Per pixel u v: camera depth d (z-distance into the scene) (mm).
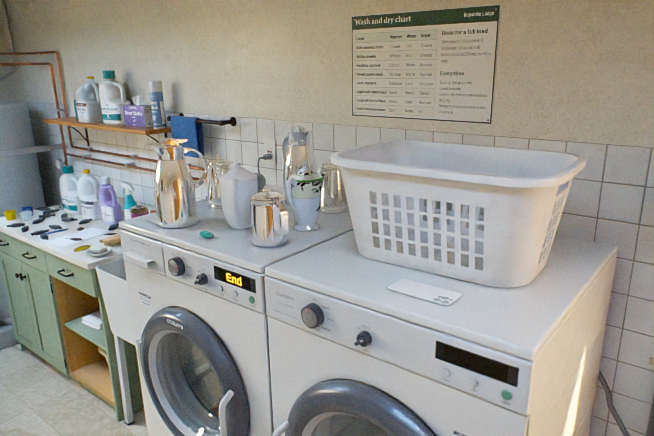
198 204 1973
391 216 1301
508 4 1594
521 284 1211
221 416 1490
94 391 2863
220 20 2379
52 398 2962
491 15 1630
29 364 3304
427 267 1297
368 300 1165
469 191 1152
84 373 3004
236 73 2396
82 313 3008
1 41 3785
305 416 1327
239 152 2510
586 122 1536
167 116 2799
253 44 2288
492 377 1010
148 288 1759
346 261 1386
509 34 1613
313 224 1652
